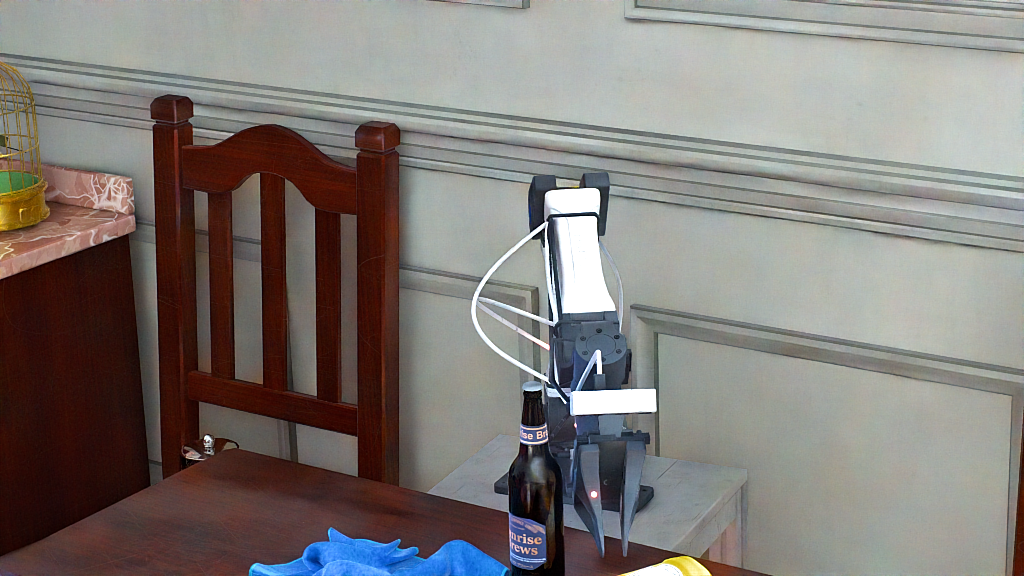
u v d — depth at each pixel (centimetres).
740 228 298.1
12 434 341.3
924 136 279.4
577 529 260.7
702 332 304.7
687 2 292.3
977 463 287.8
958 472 289.7
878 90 281.3
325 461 352.8
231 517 267.4
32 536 348.2
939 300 284.5
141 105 352.0
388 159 320.0
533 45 308.9
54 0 358.8
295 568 252.4
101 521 267.5
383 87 325.8
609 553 254.0
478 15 312.8
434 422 337.8
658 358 311.4
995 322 280.9
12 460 342.1
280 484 276.7
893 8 276.0
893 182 280.4
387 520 265.0
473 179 321.1
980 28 270.5
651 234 306.4
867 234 287.7
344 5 325.7
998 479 286.7
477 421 333.0
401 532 261.5
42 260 338.5
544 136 308.6
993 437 285.5
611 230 310.0
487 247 323.0
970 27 271.2
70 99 360.4
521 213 317.9
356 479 277.5
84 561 256.5
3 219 343.3
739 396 305.5
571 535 259.1
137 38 350.8
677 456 314.1
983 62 272.4
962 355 284.8
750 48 289.9
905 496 295.1
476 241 323.9
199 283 357.8
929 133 279.0
